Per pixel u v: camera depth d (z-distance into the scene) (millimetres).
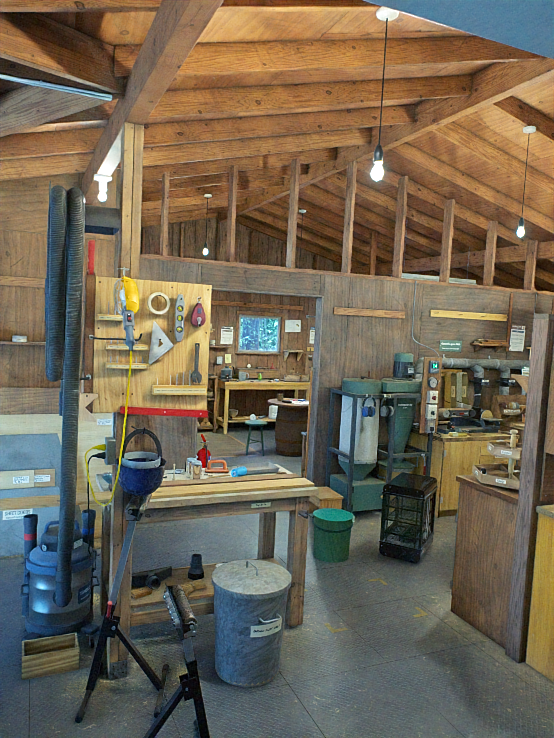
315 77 3616
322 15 2711
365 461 5540
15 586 3898
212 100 3474
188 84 3327
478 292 6464
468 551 3715
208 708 2772
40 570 3110
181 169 5399
